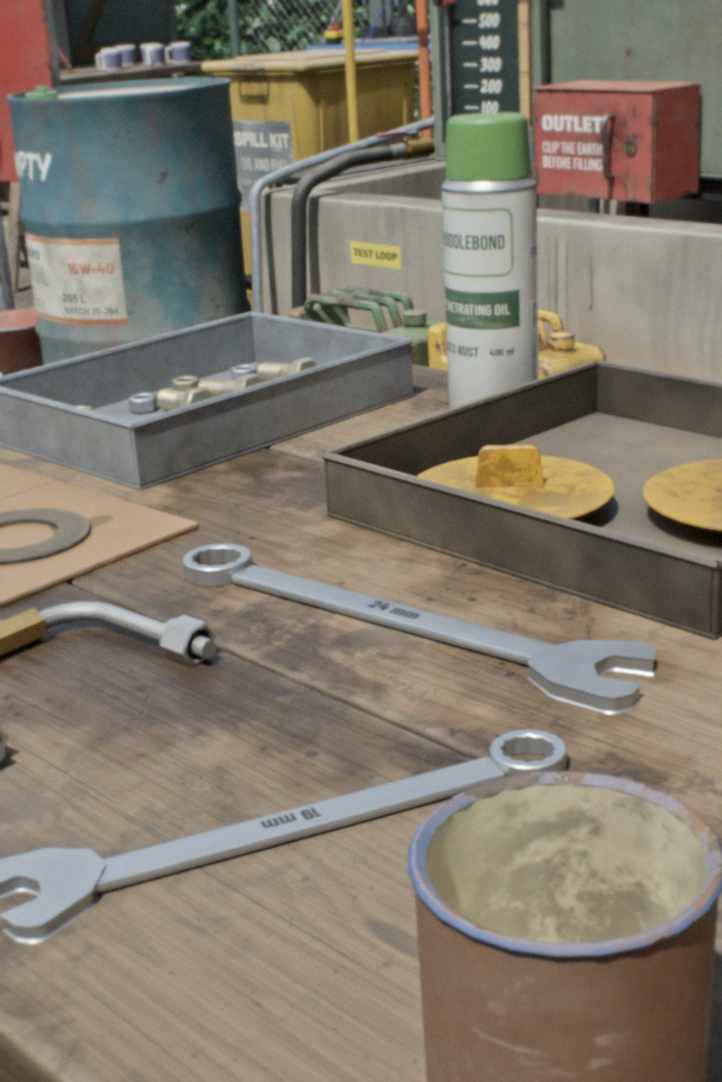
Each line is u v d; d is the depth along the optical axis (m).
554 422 0.979
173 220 3.455
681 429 0.961
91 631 0.715
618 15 2.992
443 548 0.786
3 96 3.950
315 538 0.818
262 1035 0.432
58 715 0.633
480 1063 0.361
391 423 1.021
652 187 2.855
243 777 0.575
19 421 0.992
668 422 0.967
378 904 0.491
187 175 3.449
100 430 0.924
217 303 3.607
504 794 0.406
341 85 4.487
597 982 0.340
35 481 0.930
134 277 3.478
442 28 3.310
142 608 0.740
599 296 2.880
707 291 2.696
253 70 4.445
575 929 0.425
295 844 0.528
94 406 1.088
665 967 0.345
